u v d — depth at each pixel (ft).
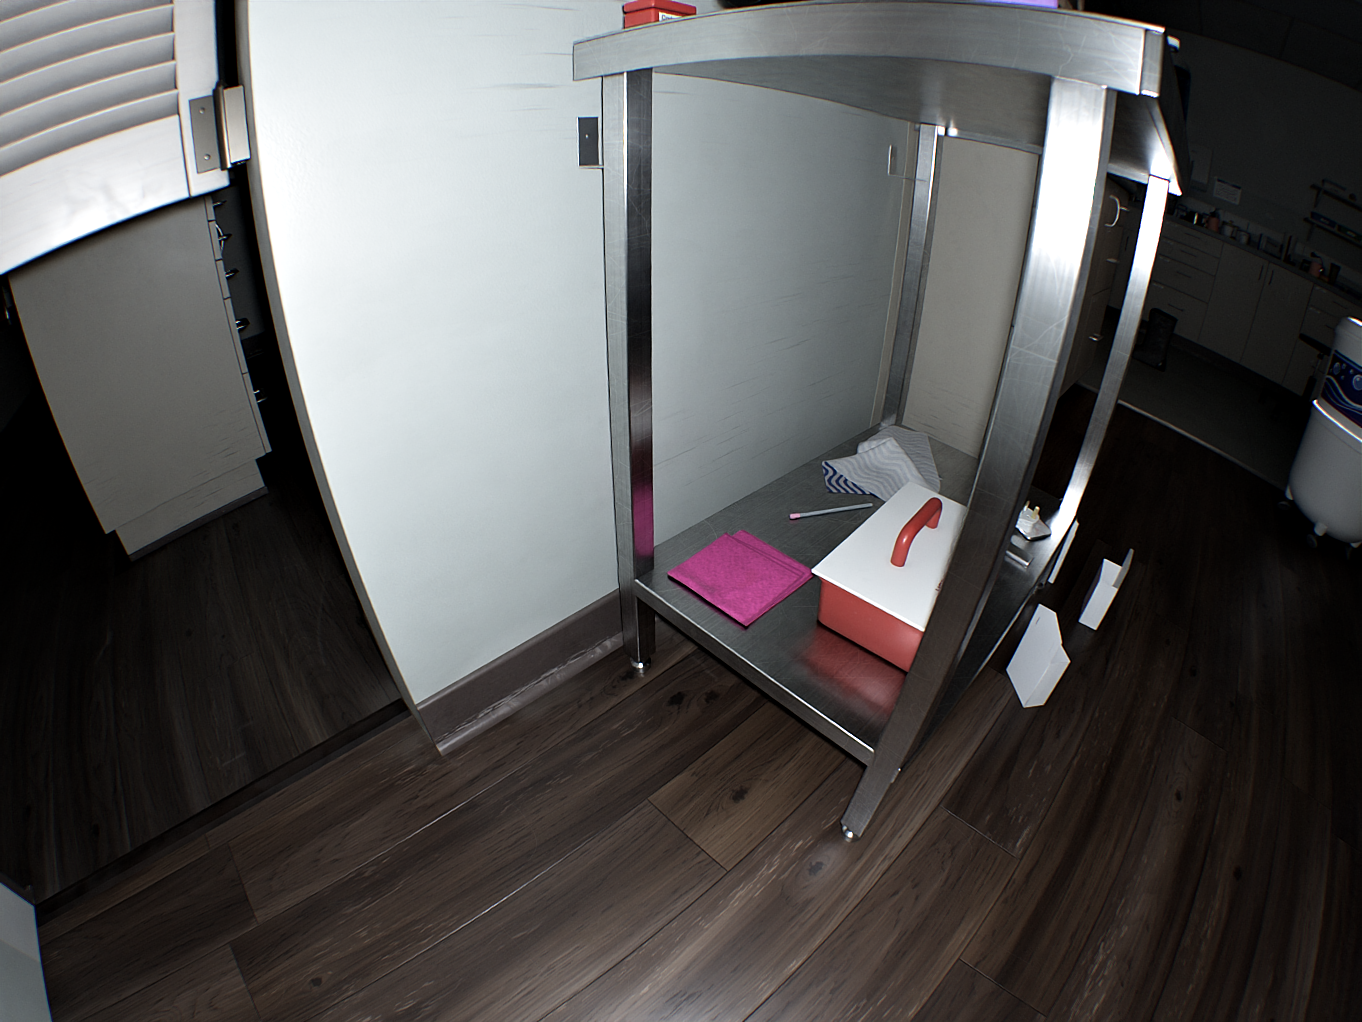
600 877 2.218
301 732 2.662
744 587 2.645
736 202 2.450
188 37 0.888
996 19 0.726
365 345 1.670
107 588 3.415
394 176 1.450
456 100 1.437
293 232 1.324
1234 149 7.653
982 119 1.975
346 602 3.463
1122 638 3.238
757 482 3.623
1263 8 4.091
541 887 2.164
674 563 2.793
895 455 3.439
